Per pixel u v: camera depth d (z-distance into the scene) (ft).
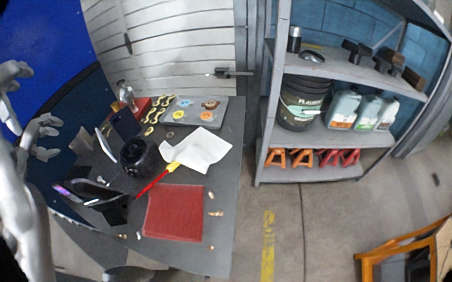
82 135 1.226
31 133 0.366
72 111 1.282
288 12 1.078
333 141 2.422
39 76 0.637
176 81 3.241
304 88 1.948
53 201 0.767
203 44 2.598
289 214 3.253
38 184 0.592
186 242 0.788
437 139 3.904
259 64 2.963
